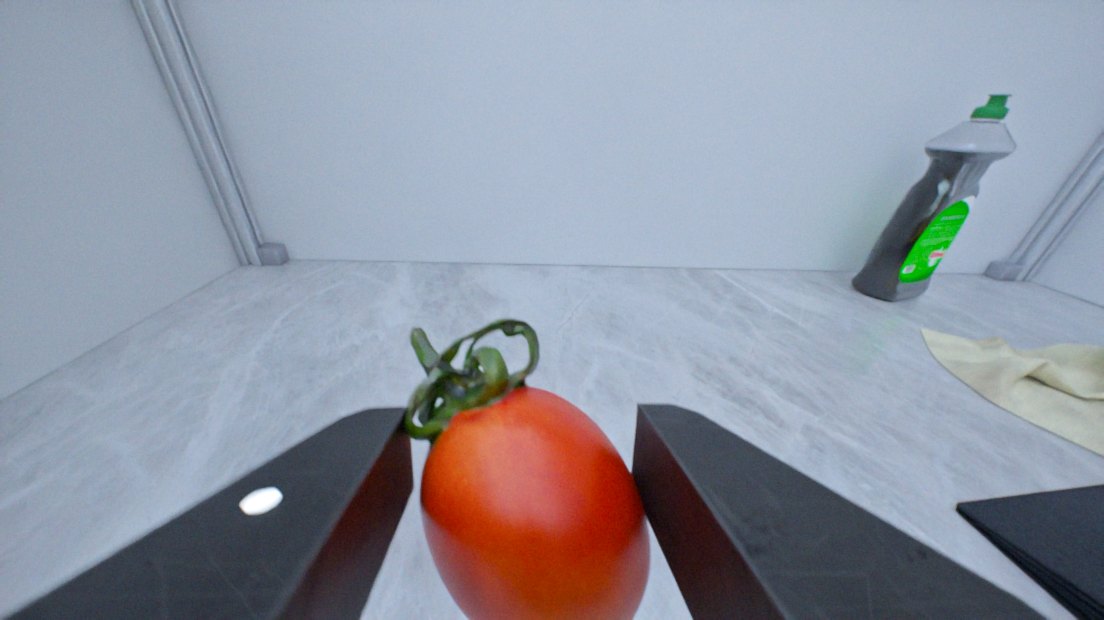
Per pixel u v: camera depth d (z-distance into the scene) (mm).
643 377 378
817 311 523
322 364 374
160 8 416
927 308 547
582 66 487
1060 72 517
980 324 510
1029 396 376
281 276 548
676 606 204
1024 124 550
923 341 464
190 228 489
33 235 333
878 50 493
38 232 336
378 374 364
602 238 612
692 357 412
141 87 425
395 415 91
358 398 334
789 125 536
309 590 51
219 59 465
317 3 442
